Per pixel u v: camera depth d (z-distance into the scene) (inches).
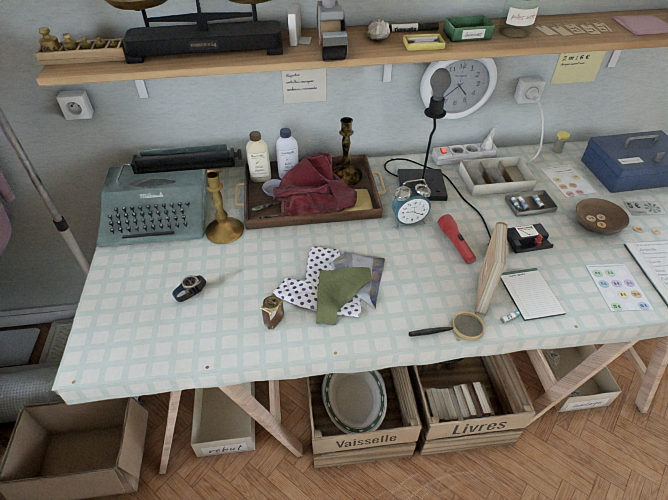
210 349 42.33
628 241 51.39
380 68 55.14
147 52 44.78
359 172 59.41
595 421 67.36
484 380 71.62
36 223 65.20
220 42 44.93
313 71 54.36
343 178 58.25
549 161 61.78
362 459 62.63
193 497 60.81
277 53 45.94
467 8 51.44
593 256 49.88
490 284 41.73
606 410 68.49
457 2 50.86
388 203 56.15
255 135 54.40
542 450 64.59
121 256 50.45
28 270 71.33
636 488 61.12
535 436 65.93
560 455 64.10
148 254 50.62
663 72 60.10
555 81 59.08
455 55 46.42
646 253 49.74
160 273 48.71
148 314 45.08
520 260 49.56
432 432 58.91
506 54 46.99
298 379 72.34
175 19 44.14
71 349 42.45
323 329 43.72
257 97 55.88
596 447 64.81
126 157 59.51
